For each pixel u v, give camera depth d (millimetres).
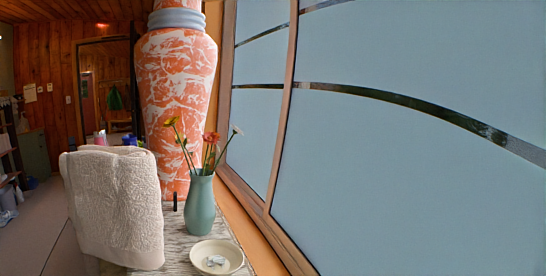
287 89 487
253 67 704
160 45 480
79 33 2120
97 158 369
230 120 1033
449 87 124
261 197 821
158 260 490
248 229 752
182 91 577
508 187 86
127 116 6493
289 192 576
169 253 560
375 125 276
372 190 313
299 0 317
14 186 2611
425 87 161
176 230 643
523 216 72
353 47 254
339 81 321
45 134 2920
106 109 6207
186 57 506
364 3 176
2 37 1558
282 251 621
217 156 1187
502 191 95
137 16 1990
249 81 761
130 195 387
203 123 704
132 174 370
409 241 251
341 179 383
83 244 516
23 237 1908
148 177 379
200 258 537
